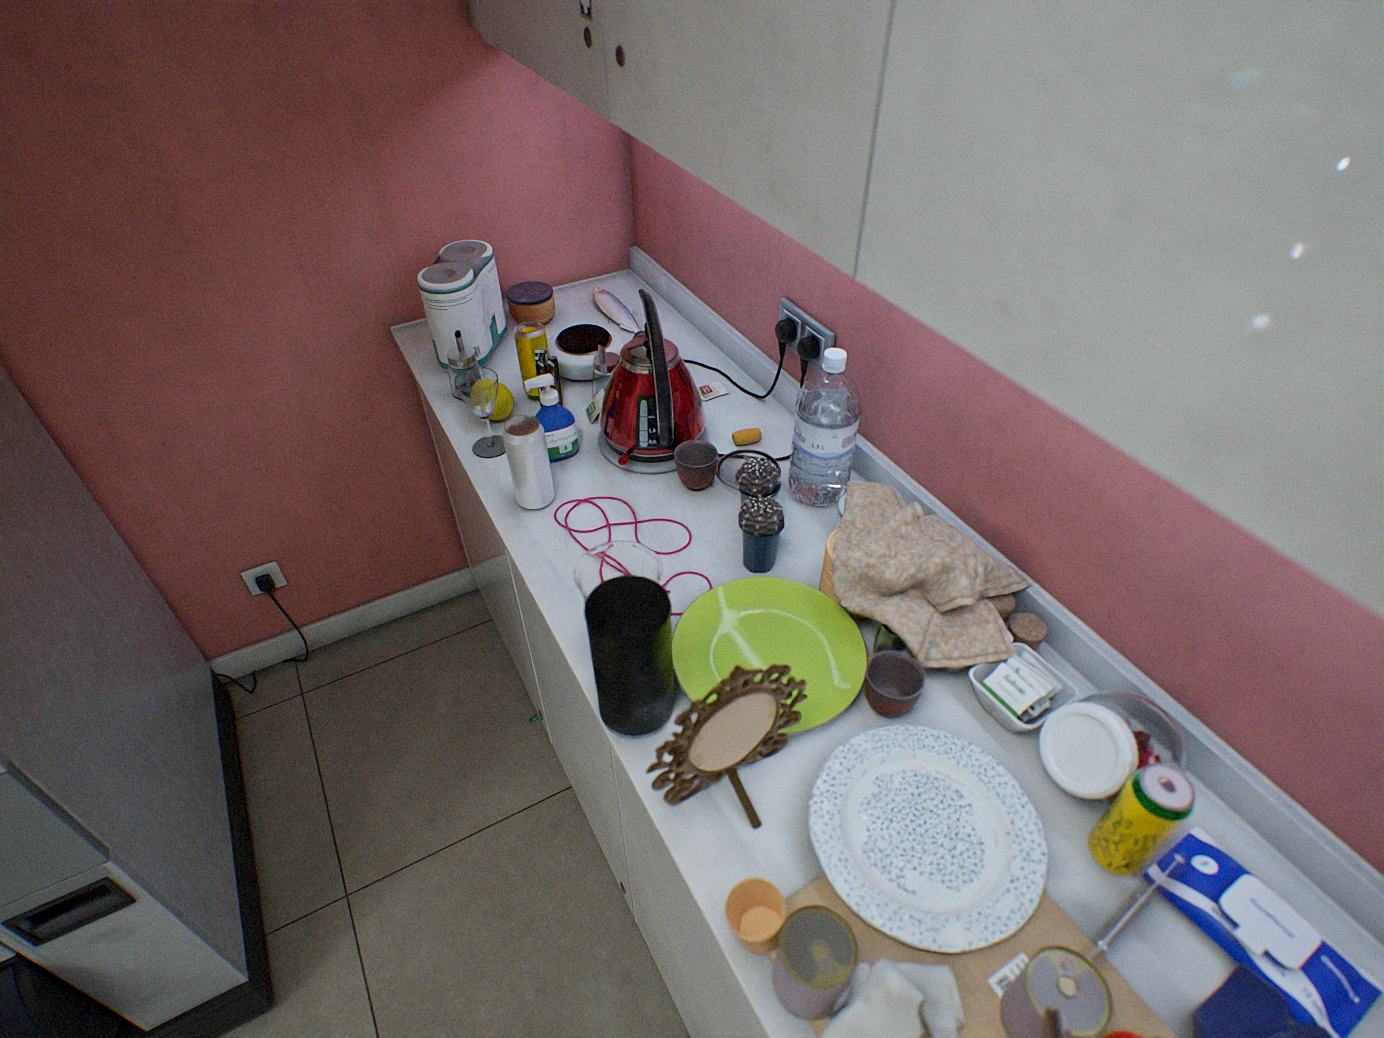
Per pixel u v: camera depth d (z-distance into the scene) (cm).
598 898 171.5
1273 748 87.8
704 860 89.4
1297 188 39.8
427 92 154.4
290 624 214.1
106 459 165.7
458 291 152.5
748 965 81.4
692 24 82.9
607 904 170.6
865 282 72.1
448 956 163.0
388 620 228.5
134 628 155.9
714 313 170.9
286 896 172.0
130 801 125.3
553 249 186.8
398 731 202.2
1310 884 87.1
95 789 115.3
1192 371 47.8
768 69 74.2
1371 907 81.9
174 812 141.2
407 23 146.1
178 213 146.3
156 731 147.1
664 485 137.9
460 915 169.0
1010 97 52.5
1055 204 52.2
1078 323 53.7
